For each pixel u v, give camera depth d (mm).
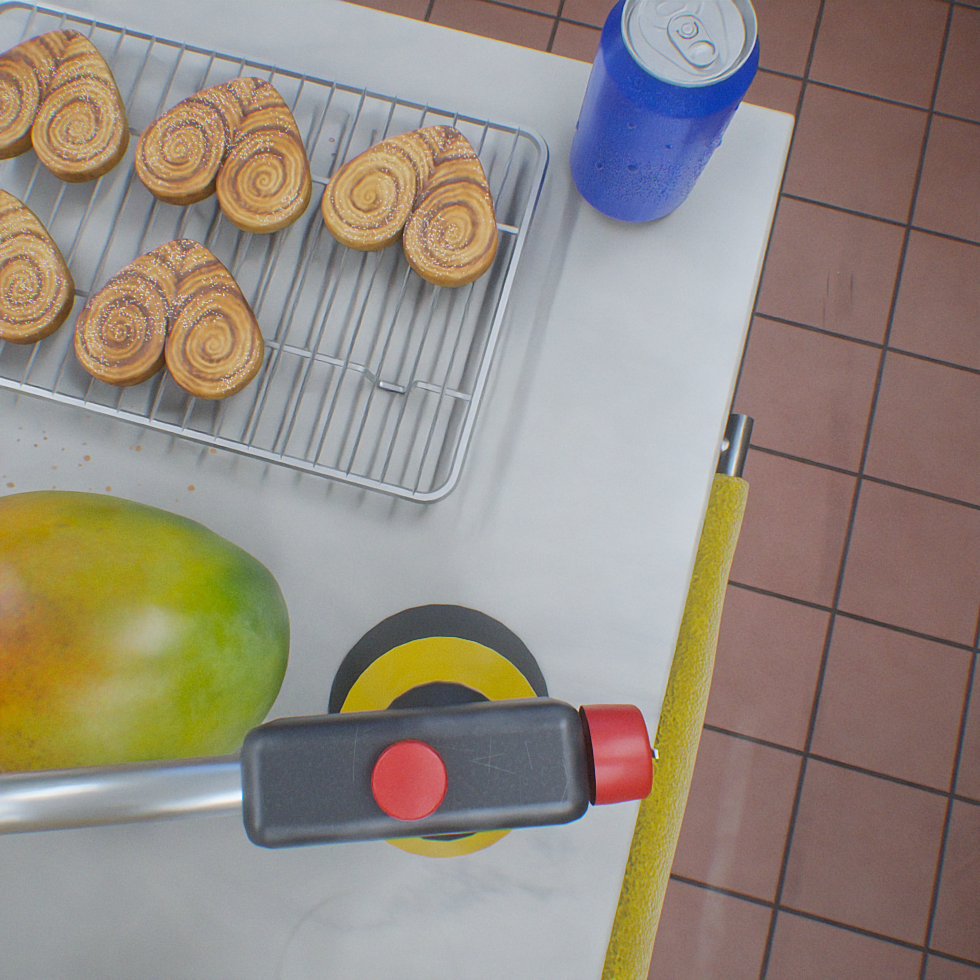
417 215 462
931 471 1396
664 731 537
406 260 497
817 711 1327
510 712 239
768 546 1372
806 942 1268
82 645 346
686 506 472
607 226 501
